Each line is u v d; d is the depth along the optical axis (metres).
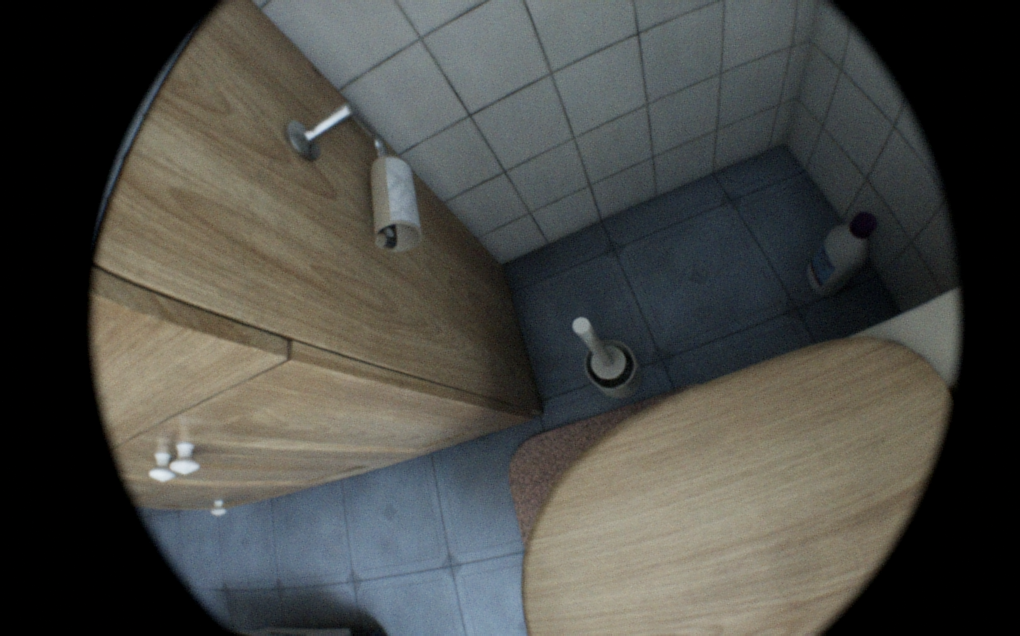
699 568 0.302
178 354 0.230
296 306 0.305
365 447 0.654
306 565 0.955
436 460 0.927
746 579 0.286
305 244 0.342
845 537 0.268
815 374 0.320
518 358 0.842
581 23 0.525
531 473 0.827
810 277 0.745
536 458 0.834
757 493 0.306
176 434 0.362
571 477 0.367
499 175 0.760
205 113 0.271
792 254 0.791
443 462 0.919
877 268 0.708
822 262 0.677
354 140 0.505
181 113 0.246
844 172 0.699
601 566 0.329
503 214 0.867
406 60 0.513
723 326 0.797
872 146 0.586
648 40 0.570
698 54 0.610
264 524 1.050
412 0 0.443
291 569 0.967
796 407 0.317
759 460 0.314
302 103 0.413
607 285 0.921
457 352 0.563
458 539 0.843
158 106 0.224
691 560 0.306
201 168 0.255
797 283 0.769
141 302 0.187
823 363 0.320
